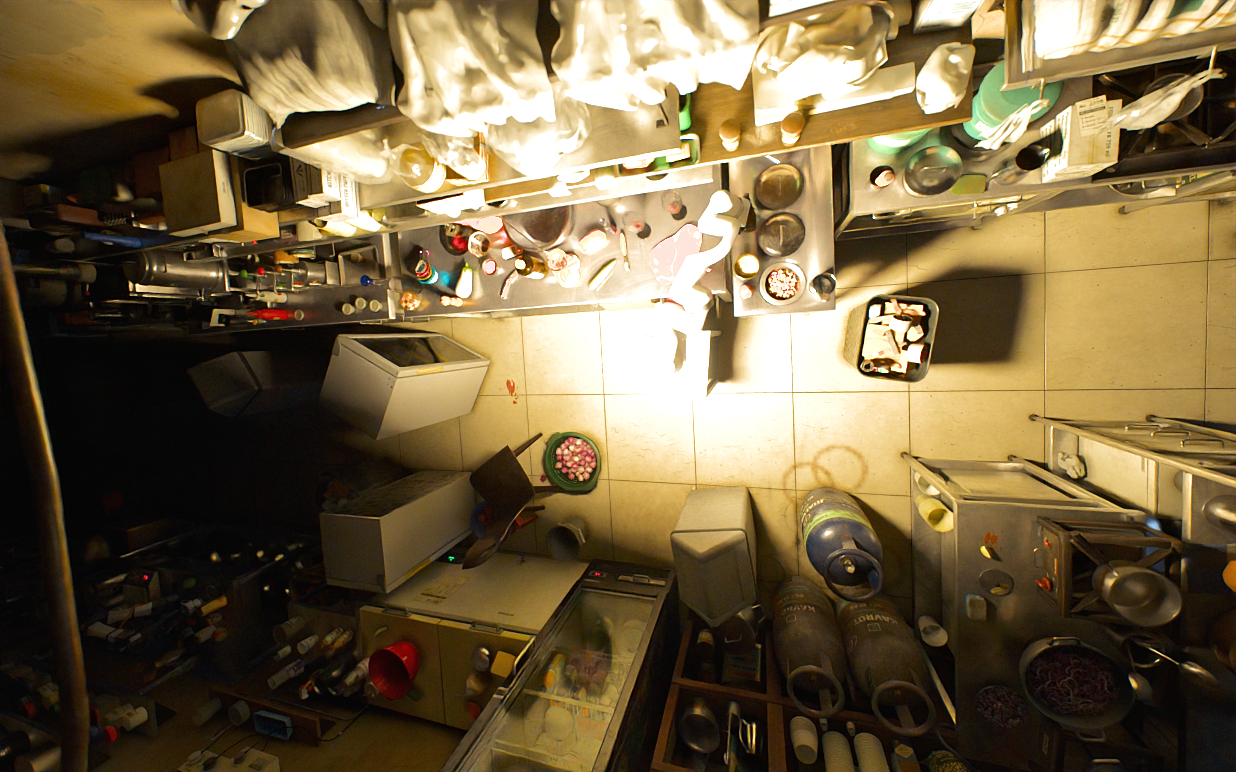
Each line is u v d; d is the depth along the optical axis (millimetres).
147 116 1510
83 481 4924
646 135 1180
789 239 1754
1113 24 917
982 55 1415
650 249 1881
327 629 2735
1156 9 882
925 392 2338
